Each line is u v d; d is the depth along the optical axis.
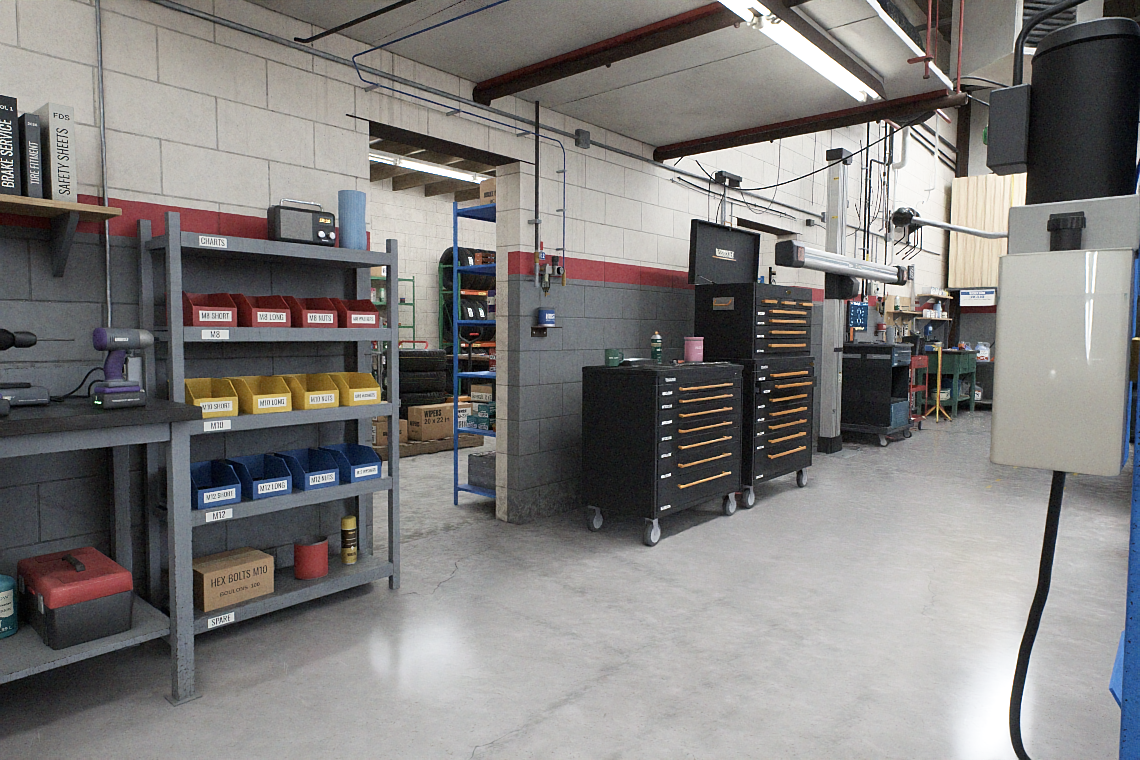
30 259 2.338
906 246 8.991
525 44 3.208
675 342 5.288
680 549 3.682
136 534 2.610
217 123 2.759
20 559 2.355
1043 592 1.487
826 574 3.321
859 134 7.930
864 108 4.022
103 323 2.501
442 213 11.569
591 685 2.263
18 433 1.794
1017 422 1.195
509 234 4.074
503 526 4.089
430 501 4.677
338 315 2.922
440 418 6.601
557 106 4.079
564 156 4.185
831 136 7.290
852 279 6.531
